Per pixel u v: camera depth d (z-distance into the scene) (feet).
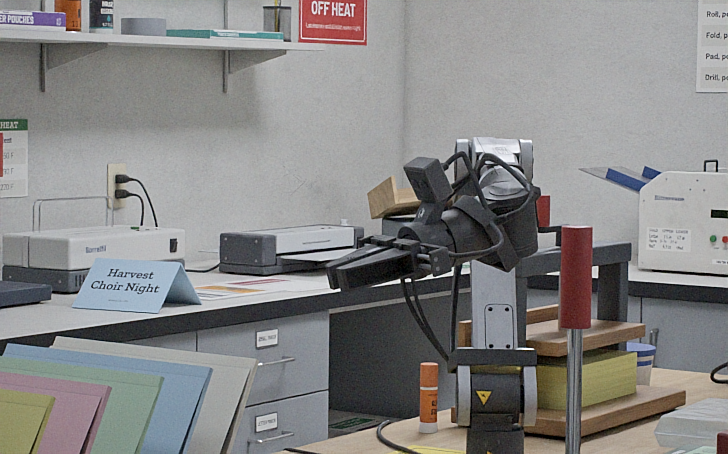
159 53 16.830
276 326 14.377
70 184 15.973
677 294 15.894
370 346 17.549
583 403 9.037
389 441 8.507
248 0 17.844
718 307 15.734
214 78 17.485
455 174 7.515
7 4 15.263
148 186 16.797
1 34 14.062
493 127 19.526
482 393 7.201
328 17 18.904
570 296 5.581
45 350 6.612
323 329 14.887
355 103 19.386
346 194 19.334
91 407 5.790
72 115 15.951
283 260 16.220
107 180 16.343
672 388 9.632
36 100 15.589
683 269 16.678
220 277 15.947
